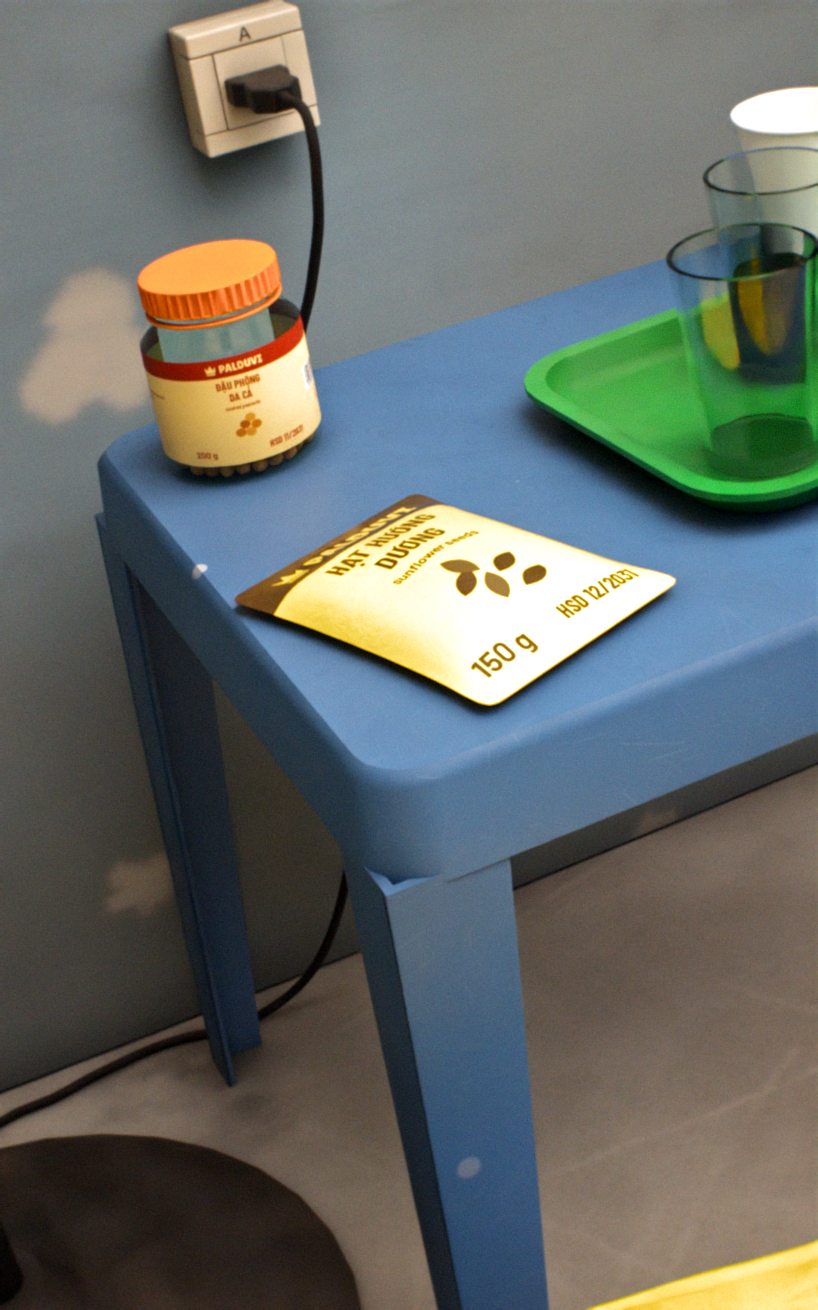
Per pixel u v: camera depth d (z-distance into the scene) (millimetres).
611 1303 854
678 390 1124
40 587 1307
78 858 1398
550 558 962
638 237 1372
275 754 983
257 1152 1360
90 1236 1261
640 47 1316
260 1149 1362
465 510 1055
